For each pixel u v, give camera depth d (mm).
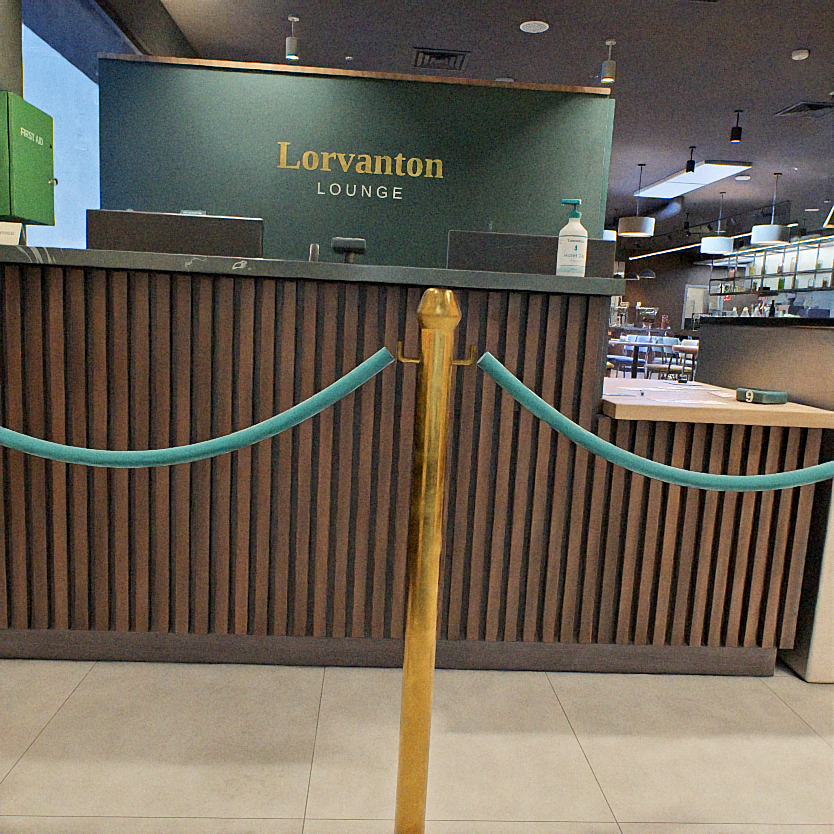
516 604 1901
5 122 2782
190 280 1740
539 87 3966
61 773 1463
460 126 3984
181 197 3961
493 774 1532
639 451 1859
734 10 4700
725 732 1738
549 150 4027
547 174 4045
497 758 1589
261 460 1811
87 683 1809
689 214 13034
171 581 1864
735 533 1922
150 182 3942
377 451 1843
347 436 1814
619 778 1541
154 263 1681
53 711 1680
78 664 1901
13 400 1758
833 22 4802
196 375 1792
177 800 1401
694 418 1802
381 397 1824
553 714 1778
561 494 1864
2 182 2813
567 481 1881
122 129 3895
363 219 4028
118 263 1677
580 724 1740
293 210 4002
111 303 1757
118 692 1775
